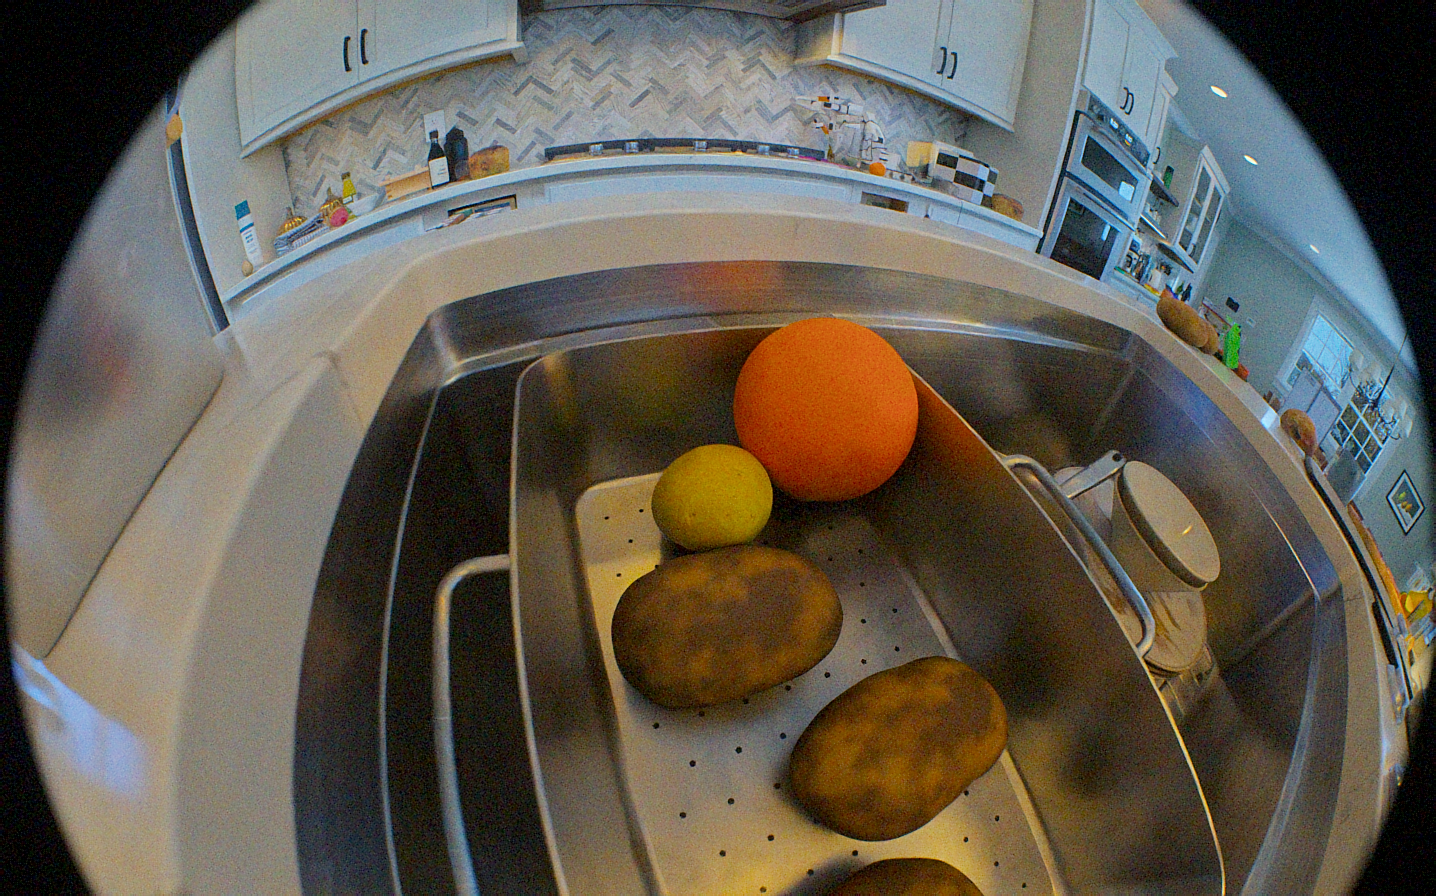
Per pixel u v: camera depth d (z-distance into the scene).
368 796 0.076
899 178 1.135
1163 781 0.096
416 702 0.119
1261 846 0.052
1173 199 1.284
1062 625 0.154
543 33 0.683
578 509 0.271
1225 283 2.035
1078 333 0.338
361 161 0.788
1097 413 0.445
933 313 0.287
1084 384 0.385
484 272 0.177
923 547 0.241
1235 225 1.454
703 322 0.237
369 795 0.077
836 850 0.161
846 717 0.156
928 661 0.176
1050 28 0.478
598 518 0.269
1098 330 0.340
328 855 0.052
